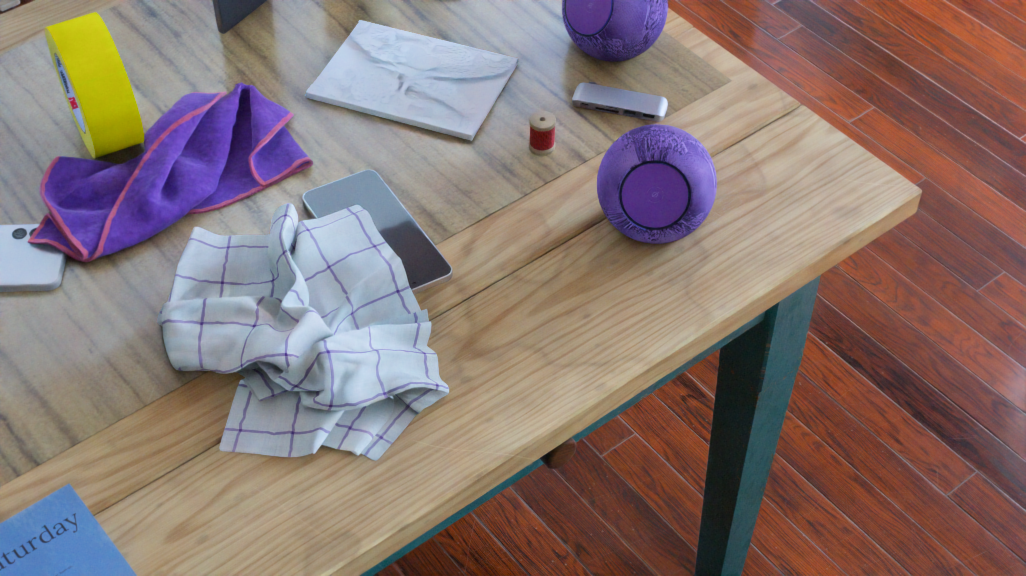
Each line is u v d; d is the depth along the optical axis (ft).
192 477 3.840
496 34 5.068
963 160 8.226
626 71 4.932
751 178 4.589
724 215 4.480
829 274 7.648
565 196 4.538
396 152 4.668
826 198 4.528
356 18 5.130
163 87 4.885
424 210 4.492
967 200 8.013
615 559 6.505
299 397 3.982
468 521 6.640
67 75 4.405
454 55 4.948
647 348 4.128
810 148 4.681
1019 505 6.689
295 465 3.864
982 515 6.651
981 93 8.611
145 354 4.113
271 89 4.876
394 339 4.090
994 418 7.018
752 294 4.263
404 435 3.928
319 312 4.213
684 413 7.045
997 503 6.694
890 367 7.230
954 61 8.808
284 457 3.882
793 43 8.928
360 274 4.255
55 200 4.500
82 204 4.491
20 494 3.806
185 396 4.019
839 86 8.657
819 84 8.670
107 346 4.134
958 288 7.580
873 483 6.771
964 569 6.463
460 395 4.018
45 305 4.238
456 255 4.371
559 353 4.117
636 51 4.872
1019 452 6.884
